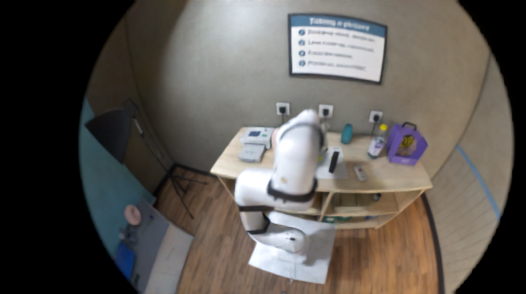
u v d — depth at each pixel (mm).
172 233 647
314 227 573
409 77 558
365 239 992
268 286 671
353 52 552
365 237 1009
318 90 747
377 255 824
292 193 221
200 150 1296
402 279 514
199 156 1378
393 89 641
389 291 462
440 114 621
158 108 974
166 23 382
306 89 754
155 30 386
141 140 994
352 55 565
